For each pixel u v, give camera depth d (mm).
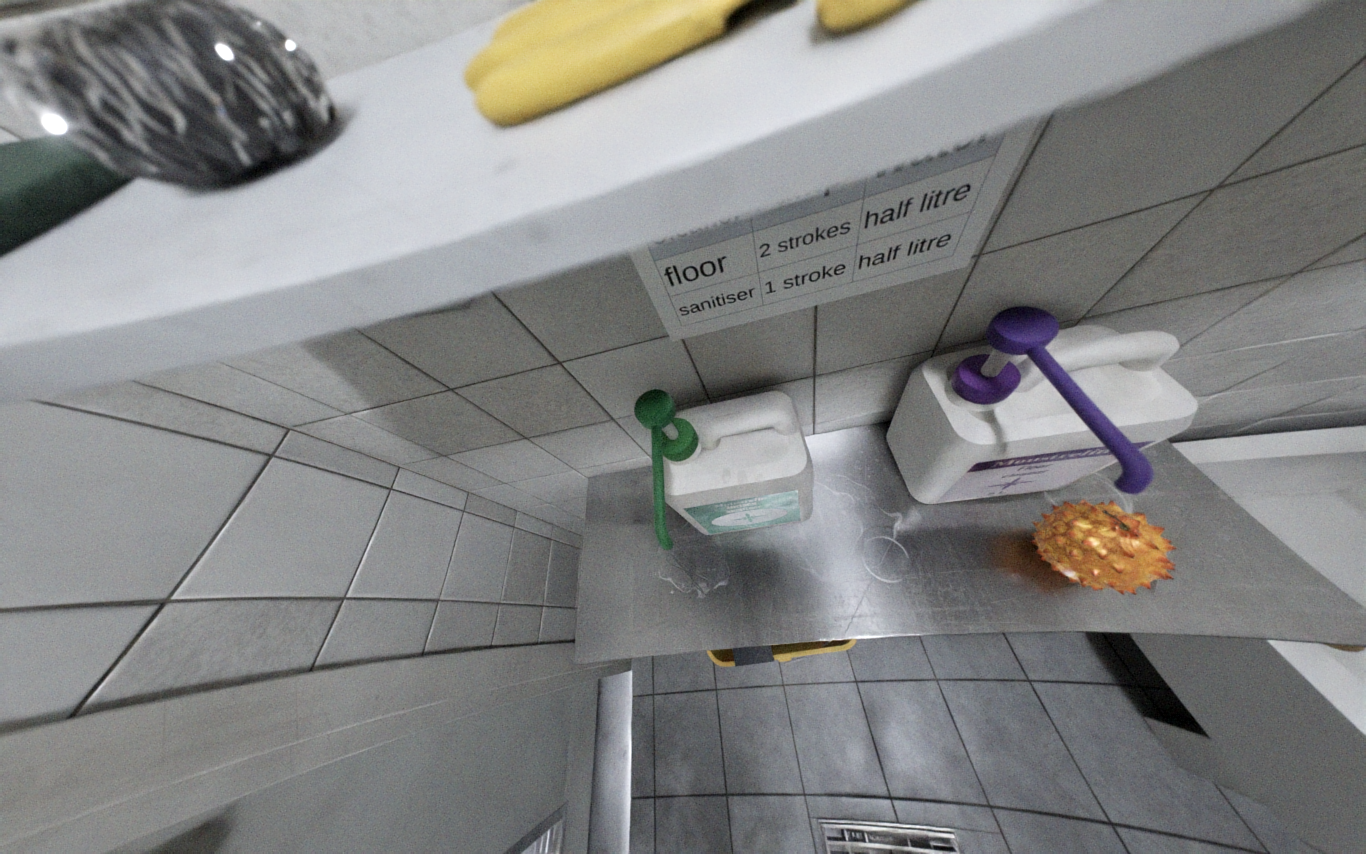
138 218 152
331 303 105
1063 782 933
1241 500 900
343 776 599
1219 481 831
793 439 436
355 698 514
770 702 1110
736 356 461
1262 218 368
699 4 100
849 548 557
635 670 1239
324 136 156
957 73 73
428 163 120
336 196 124
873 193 297
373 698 532
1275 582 455
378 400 477
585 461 685
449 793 736
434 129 136
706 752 1095
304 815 561
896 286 387
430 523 663
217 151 138
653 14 101
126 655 389
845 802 987
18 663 353
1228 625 445
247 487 466
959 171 291
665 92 101
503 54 124
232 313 106
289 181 142
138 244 136
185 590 417
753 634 534
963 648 1067
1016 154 286
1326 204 366
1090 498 520
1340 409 725
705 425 429
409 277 99
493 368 442
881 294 395
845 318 421
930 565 522
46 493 371
